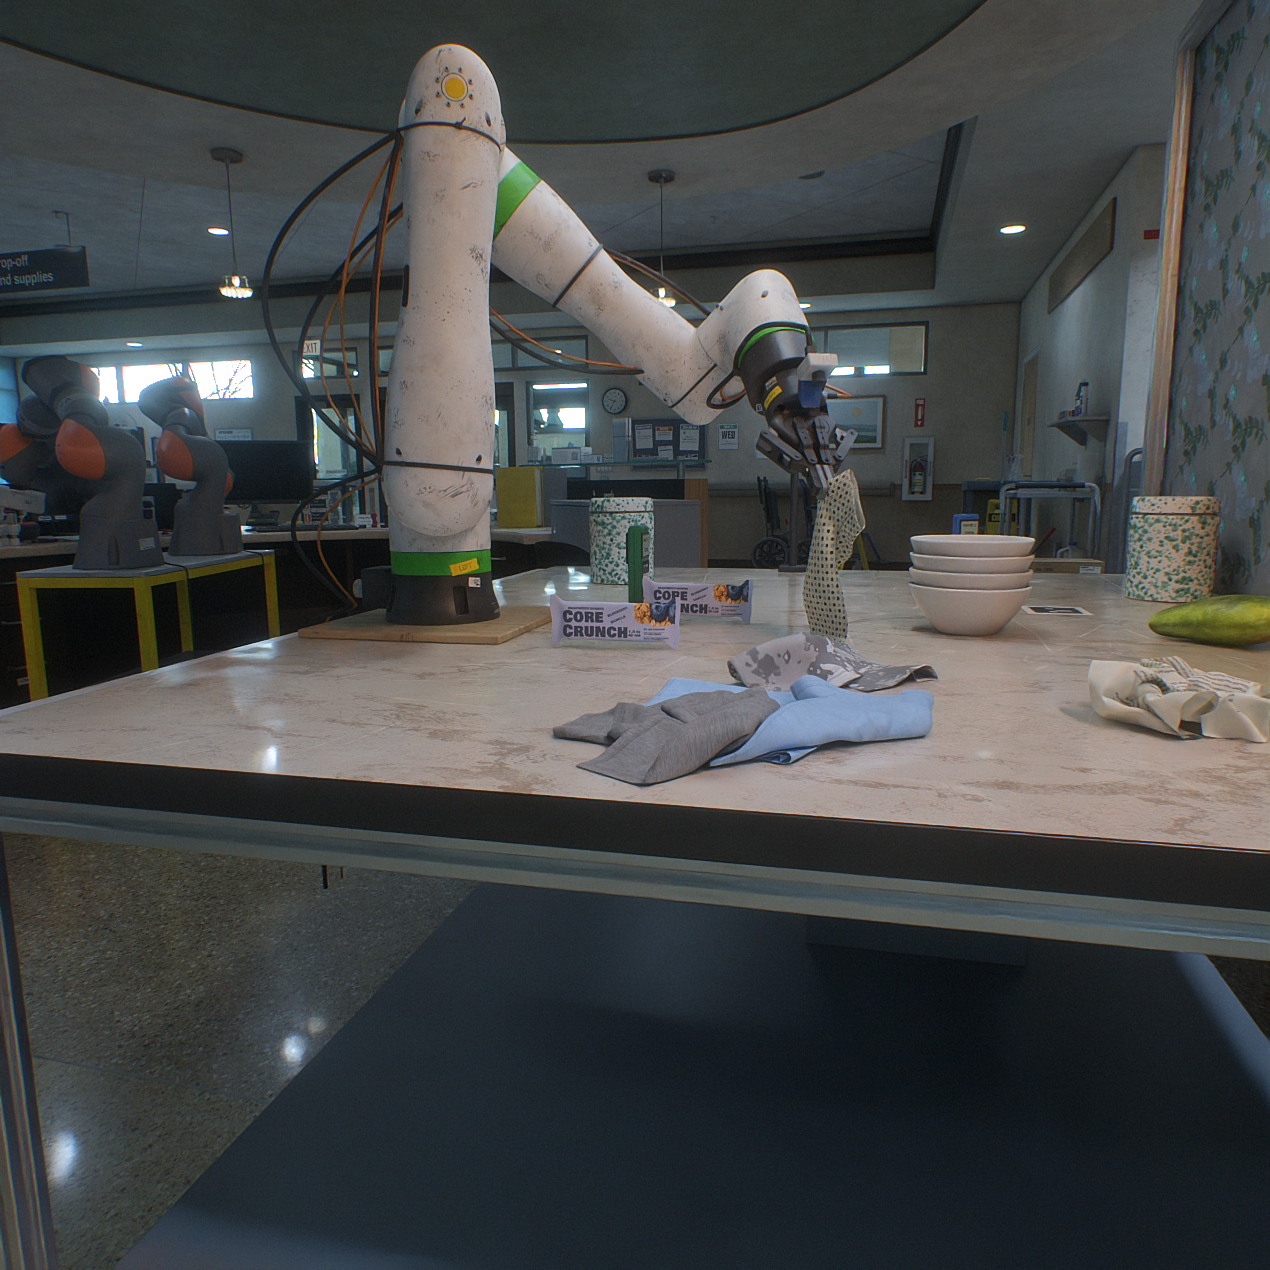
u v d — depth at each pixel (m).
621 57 3.004
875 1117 1.044
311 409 11.674
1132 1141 1.002
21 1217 0.753
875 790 0.566
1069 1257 0.853
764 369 1.096
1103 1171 0.959
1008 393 9.422
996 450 9.537
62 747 0.672
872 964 1.378
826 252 8.788
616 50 2.956
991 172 5.390
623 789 0.571
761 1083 1.105
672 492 4.055
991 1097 1.077
